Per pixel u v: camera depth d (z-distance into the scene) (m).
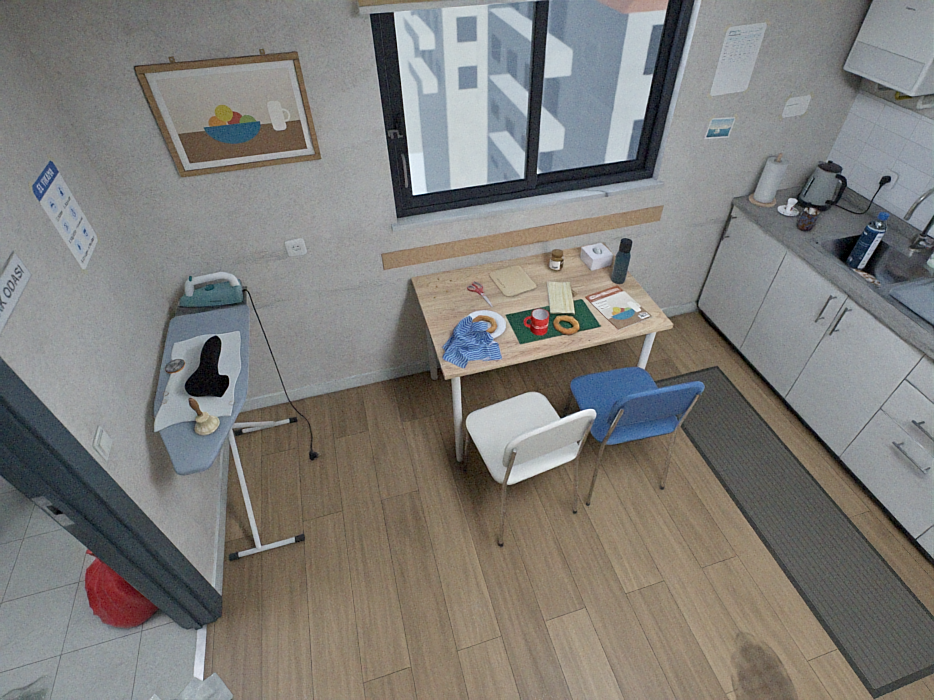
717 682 2.040
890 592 2.273
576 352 3.344
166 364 2.073
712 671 2.067
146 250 2.236
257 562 2.385
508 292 2.593
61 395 1.464
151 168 2.028
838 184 2.962
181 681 2.050
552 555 2.403
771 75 2.563
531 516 2.541
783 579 2.321
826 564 2.362
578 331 2.401
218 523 2.432
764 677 2.051
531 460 2.237
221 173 2.116
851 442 2.571
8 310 1.310
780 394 3.049
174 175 2.069
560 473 2.711
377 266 2.632
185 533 2.079
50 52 1.709
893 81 2.318
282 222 2.331
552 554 2.406
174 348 2.136
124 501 1.640
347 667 2.082
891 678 2.042
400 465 2.750
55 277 1.558
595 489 2.644
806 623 2.191
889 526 2.496
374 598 2.270
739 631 2.170
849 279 2.416
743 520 2.521
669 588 2.295
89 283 1.749
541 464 2.219
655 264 3.216
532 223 2.736
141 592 1.917
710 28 2.312
